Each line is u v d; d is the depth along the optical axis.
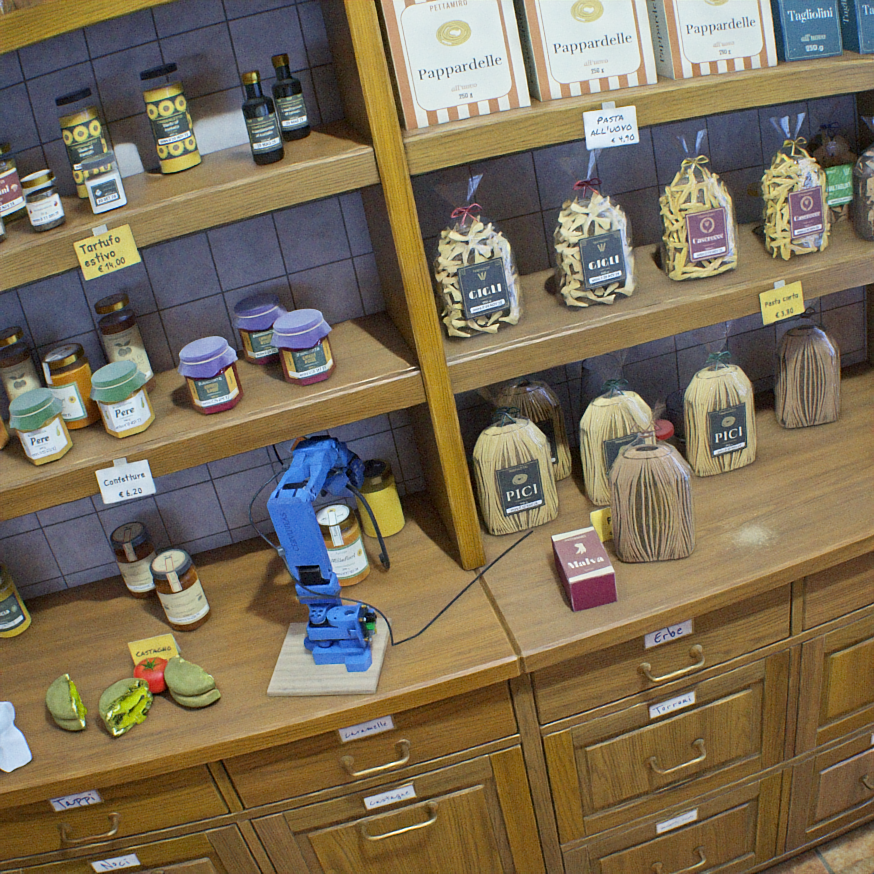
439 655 1.439
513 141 1.330
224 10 1.393
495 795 1.582
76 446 1.435
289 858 1.530
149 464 1.403
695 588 1.462
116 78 1.397
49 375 1.438
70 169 1.438
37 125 1.395
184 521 1.740
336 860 1.560
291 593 1.626
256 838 1.493
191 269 1.556
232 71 1.438
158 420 1.459
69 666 1.542
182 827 1.450
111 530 1.713
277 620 1.570
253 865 1.520
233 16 1.401
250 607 1.610
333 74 1.478
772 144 1.698
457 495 1.531
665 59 1.395
